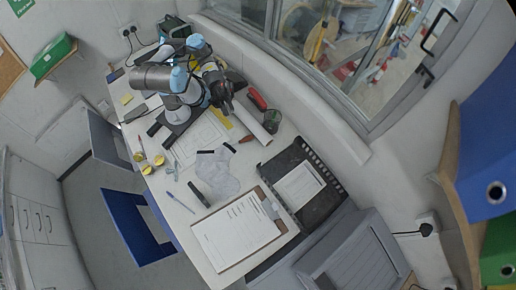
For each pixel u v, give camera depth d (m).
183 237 0.699
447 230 0.293
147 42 1.174
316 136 0.775
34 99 0.805
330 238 0.624
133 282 1.260
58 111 1.059
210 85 0.625
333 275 0.489
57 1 0.437
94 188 1.558
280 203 0.724
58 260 0.955
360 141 0.538
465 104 0.138
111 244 1.372
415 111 0.304
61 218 1.271
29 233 0.787
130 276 1.278
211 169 0.787
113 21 0.846
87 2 0.598
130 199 0.913
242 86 0.935
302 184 0.753
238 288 1.248
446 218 0.295
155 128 0.841
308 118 0.753
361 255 0.500
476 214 0.080
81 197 1.528
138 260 0.639
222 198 0.747
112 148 1.009
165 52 0.513
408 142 0.370
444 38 0.124
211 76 0.605
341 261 0.502
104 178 1.591
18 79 0.580
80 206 1.495
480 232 0.083
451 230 0.275
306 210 0.715
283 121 0.868
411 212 0.447
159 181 0.782
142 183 1.562
